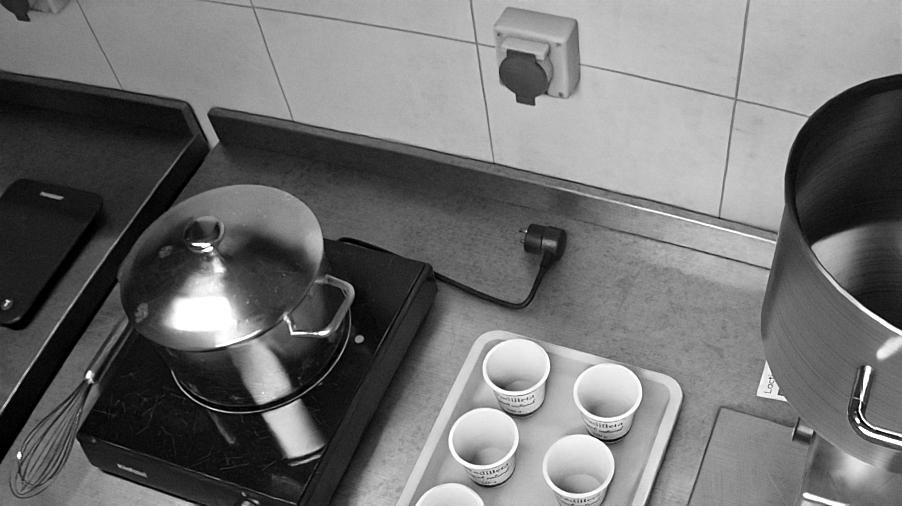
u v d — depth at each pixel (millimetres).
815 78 874
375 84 1058
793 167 528
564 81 926
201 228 827
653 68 924
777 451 968
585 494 899
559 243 1081
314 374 945
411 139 1129
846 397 553
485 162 1129
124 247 1136
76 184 1163
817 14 809
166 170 1172
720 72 903
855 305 480
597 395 999
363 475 981
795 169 529
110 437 922
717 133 978
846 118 566
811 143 548
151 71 1140
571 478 978
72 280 1091
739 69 893
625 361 1048
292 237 869
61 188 1137
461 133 1095
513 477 980
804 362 566
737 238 1077
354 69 1045
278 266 852
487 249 1114
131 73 1154
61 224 1109
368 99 1085
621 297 1086
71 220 1112
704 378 1040
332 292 928
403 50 997
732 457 964
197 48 1079
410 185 1158
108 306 1074
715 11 840
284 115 1153
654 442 970
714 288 1094
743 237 1072
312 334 873
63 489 967
